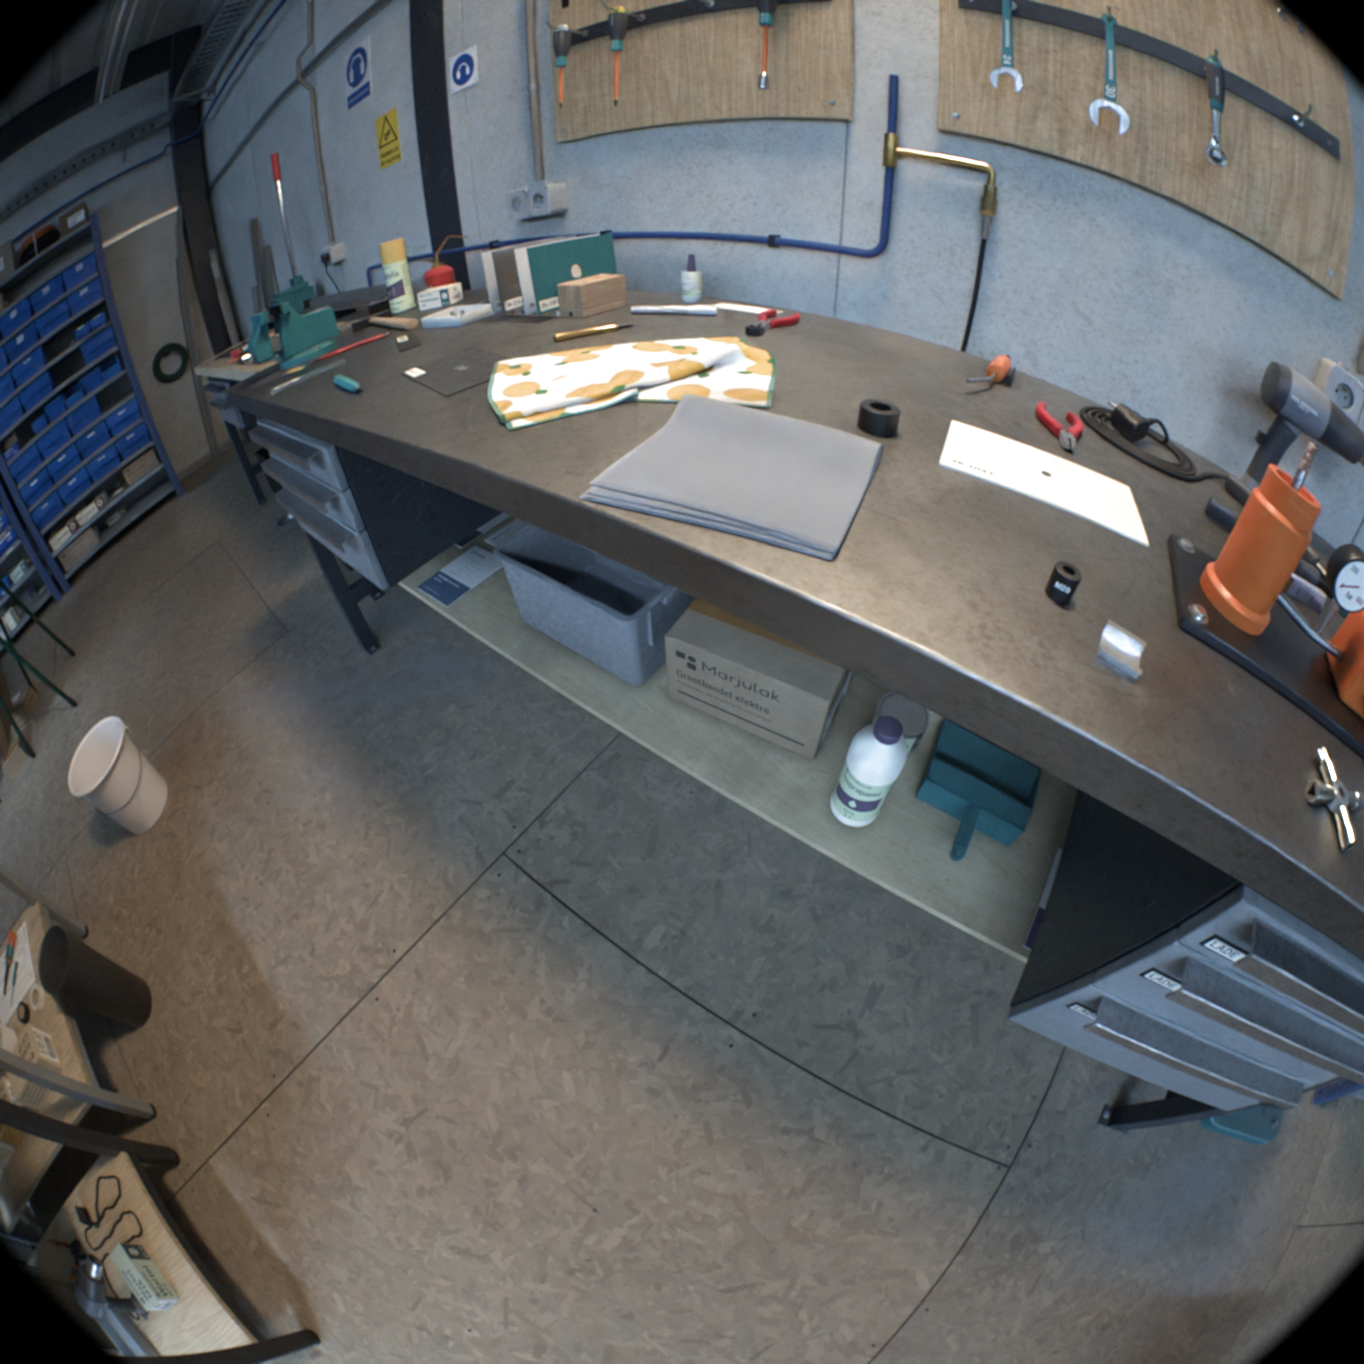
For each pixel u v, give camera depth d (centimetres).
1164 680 25.9
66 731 128.3
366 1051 80.2
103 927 83.7
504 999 90.6
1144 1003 36.9
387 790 121.1
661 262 93.6
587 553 135.4
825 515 34.9
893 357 63.9
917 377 58.4
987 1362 30.4
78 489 185.5
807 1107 76.8
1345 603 20.5
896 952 95.6
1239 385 45.4
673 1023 88.6
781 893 105.5
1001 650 27.6
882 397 52.4
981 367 65.0
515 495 41.6
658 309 77.8
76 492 184.9
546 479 40.1
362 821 115.2
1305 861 16.5
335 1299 39.5
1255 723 23.2
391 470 86.2
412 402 56.1
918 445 44.4
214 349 248.0
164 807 112.4
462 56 69.2
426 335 83.1
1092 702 25.0
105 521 233.7
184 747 127.1
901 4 34.0
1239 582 26.7
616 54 54.6
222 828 110.4
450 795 120.8
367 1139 67.8
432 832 114.2
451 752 128.8
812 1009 89.4
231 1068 70.7
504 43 64.2
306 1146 63.5
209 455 291.2
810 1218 62.0
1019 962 90.9
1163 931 33.4
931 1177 64.5
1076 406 58.2
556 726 134.0
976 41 33.3
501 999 90.6
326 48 70.5
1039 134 40.3
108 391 194.5
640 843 113.5
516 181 94.1
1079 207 45.9
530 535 117.1
